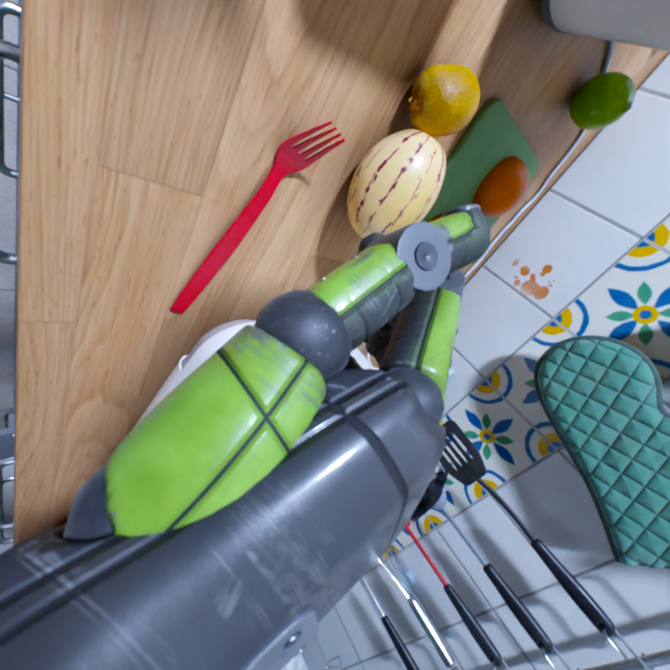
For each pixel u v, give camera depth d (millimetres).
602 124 361
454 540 630
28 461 323
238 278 301
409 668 630
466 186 378
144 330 286
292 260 322
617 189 458
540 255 524
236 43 180
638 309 443
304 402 58
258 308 346
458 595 569
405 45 231
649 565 393
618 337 458
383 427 59
